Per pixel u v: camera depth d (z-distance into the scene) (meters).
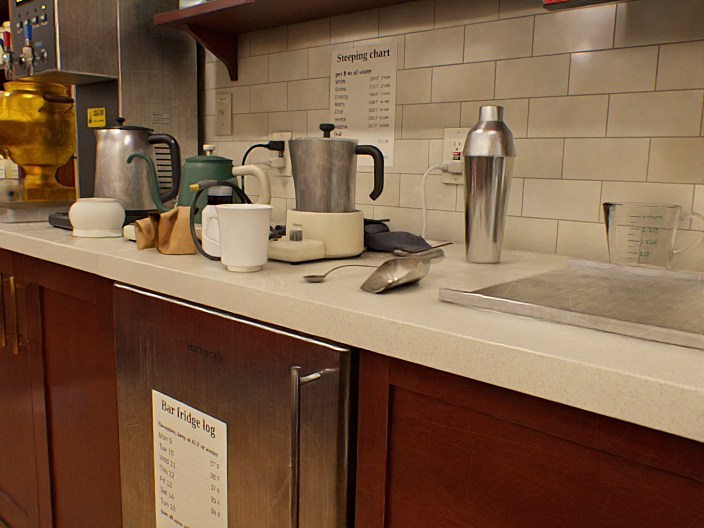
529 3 1.168
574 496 0.586
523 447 0.616
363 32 1.436
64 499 1.387
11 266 1.433
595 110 1.108
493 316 0.672
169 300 0.985
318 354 0.770
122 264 1.010
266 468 0.863
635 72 1.058
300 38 1.571
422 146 1.360
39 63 1.586
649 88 1.046
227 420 0.912
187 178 1.235
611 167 1.100
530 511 0.618
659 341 0.581
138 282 0.982
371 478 0.746
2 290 1.386
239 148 1.773
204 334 0.929
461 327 0.623
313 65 1.550
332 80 1.513
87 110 1.780
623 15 1.061
